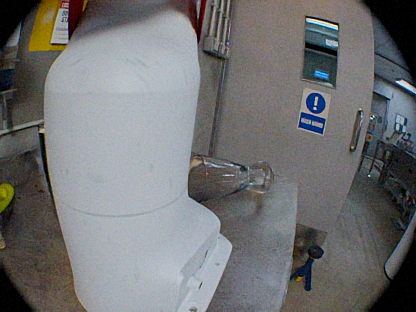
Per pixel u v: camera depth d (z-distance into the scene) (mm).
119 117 89
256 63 1186
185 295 181
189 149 137
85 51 84
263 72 1182
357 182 3097
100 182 97
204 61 1026
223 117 1392
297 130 1173
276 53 1105
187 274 162
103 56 82
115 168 97
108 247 112
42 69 312
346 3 729
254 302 192
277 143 1257
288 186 515
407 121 4270
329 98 1018
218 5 962
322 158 1130
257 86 1226
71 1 90
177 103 106
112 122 89
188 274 166
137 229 115
